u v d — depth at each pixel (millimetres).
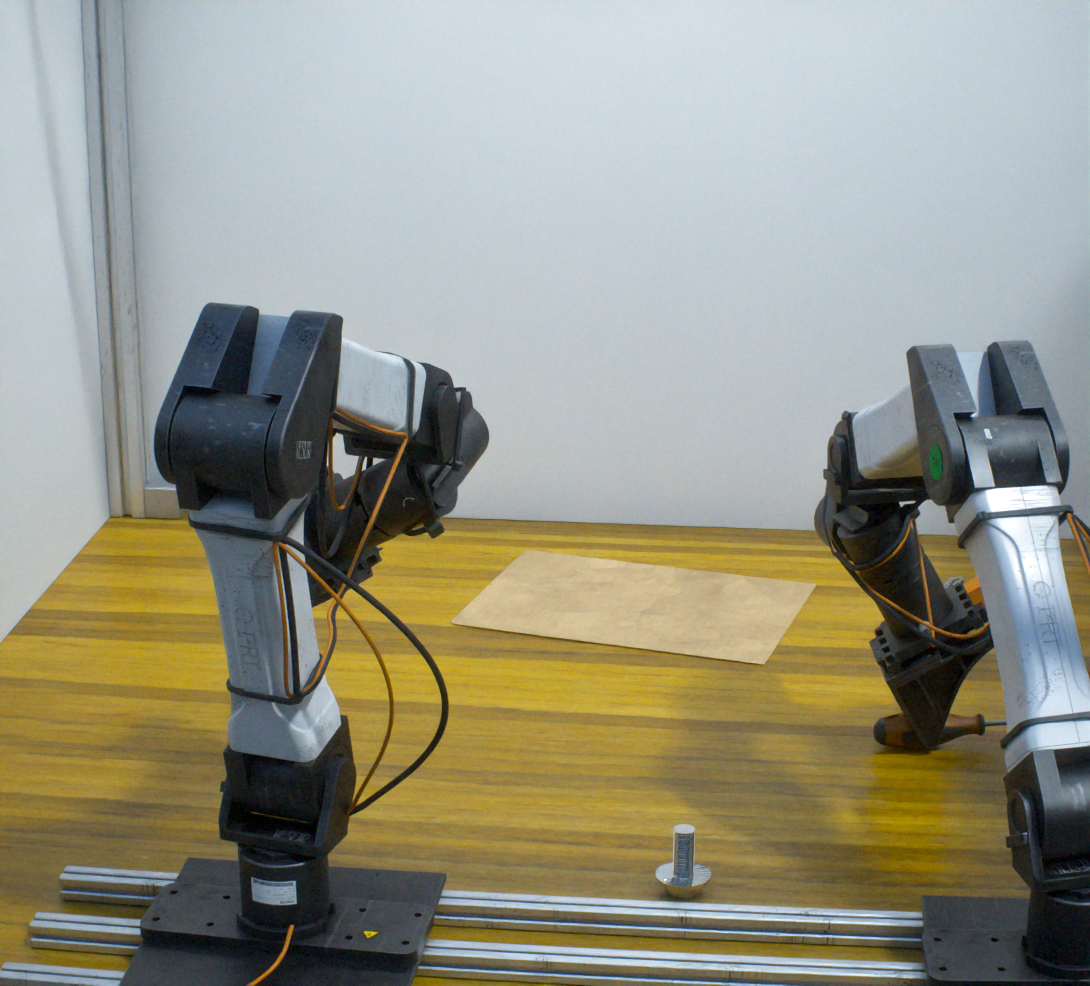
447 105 2346
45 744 1939
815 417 2413
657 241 2370
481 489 2480
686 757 1921
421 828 1797
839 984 1551
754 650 2138
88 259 2383
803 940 1621
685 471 2448
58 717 1993
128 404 2449
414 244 2399
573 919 1639
